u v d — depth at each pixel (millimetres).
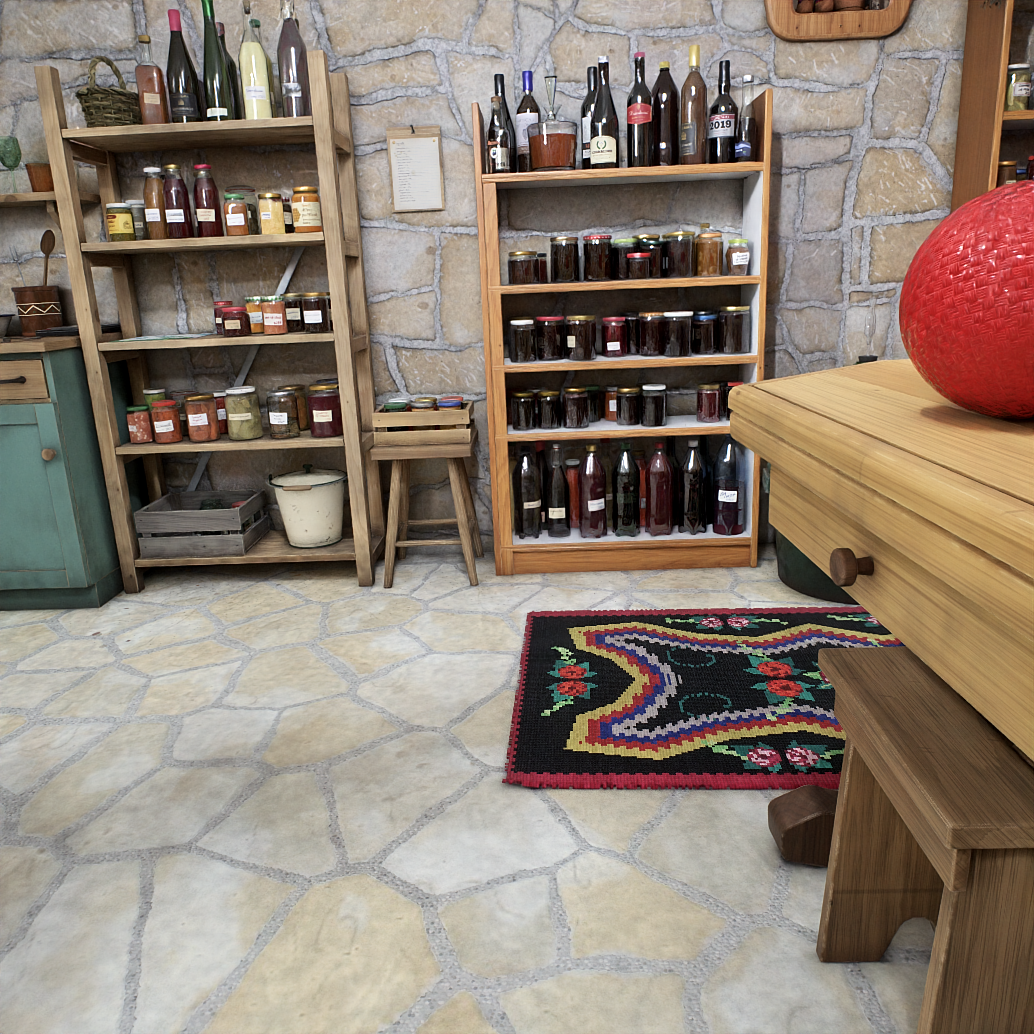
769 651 2028
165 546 2601
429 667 2037
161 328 2710
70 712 1888
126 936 1218
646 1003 1070
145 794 1565
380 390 2750
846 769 1045
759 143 2351
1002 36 2237
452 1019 1058
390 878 1317
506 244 2619
